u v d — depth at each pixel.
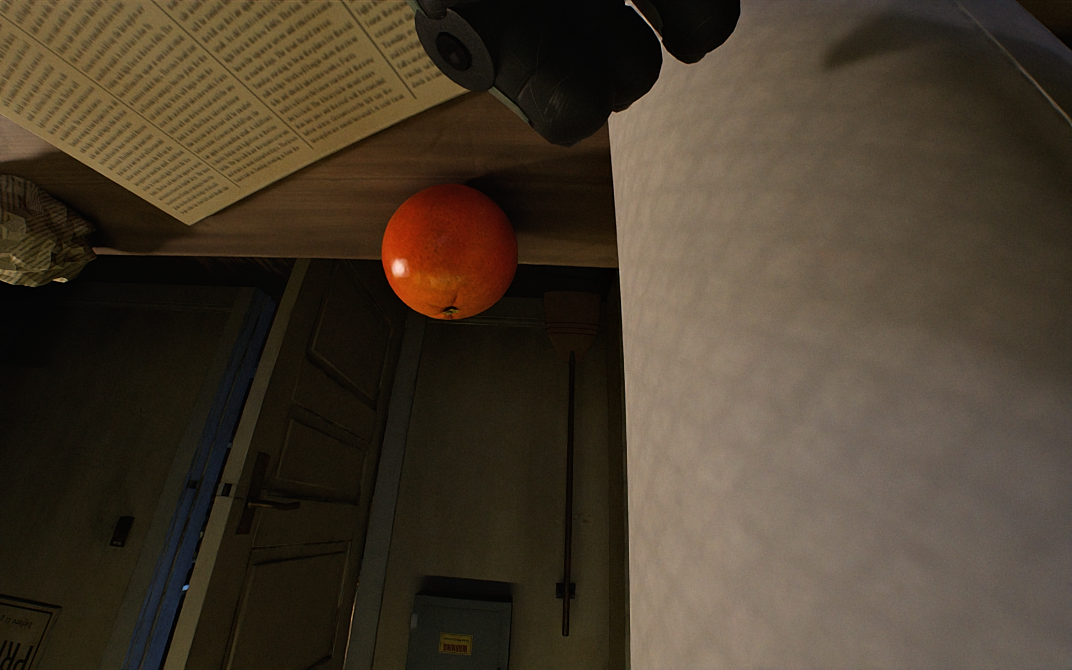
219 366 1.808
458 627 1.291
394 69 0.166
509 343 1.869
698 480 0.065
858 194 0.059
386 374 1.710
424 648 1.262
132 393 1.769
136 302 1.985
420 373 1.809
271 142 0.203
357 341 1.430
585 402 1.742
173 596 1.494
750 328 0.064
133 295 2.005
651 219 0.097
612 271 1.719
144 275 1.956
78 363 1.842
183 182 0.231
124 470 1.609
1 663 1.266
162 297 1.995
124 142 0.203
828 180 0.062
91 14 0.143
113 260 1.835
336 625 1.271
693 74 0.095
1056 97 0.054
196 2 0.141
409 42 0.155
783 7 0.082
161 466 1.618
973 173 0.052
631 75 0.063
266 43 0.156
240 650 0.825
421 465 1.629
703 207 0.080
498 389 1.773
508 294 1.944
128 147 0.206
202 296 1.993
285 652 0.992
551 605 1.397
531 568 1.454
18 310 1.649
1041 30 0.066
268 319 2.105
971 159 0.053
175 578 1.495
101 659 1.297
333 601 1.260
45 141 0.214
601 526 1.517
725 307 0.070
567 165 0.223
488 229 0.209
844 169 0.061
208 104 0.182
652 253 0.094
